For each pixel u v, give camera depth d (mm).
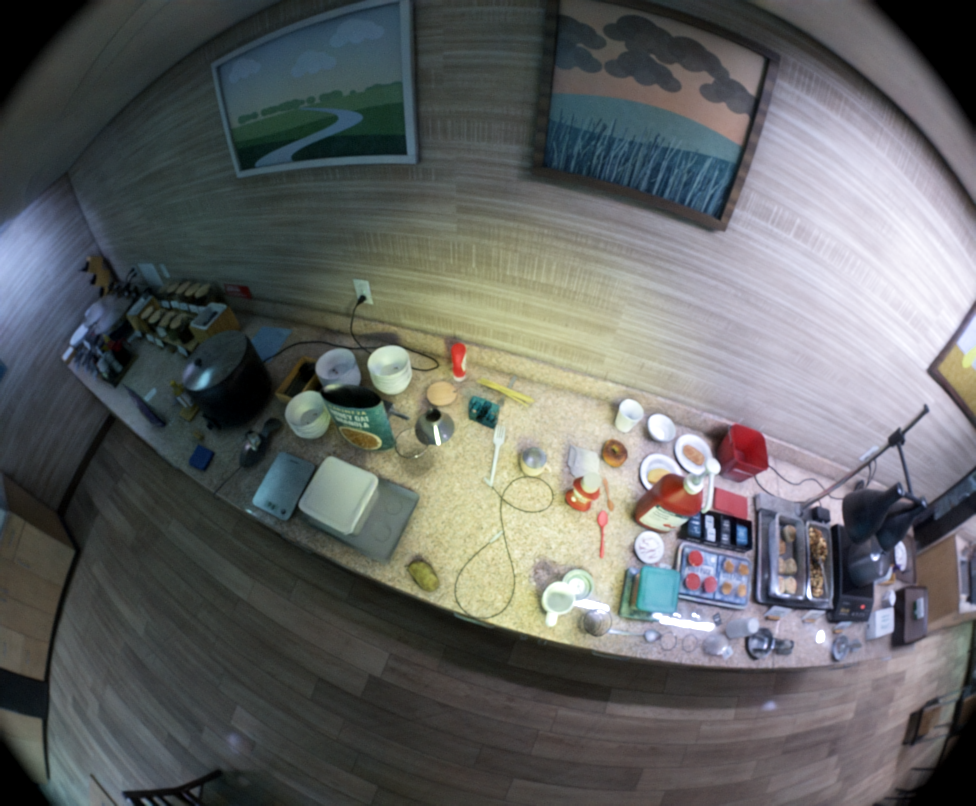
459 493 1109
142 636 1323
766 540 976
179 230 1249
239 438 1192
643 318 997
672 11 288
